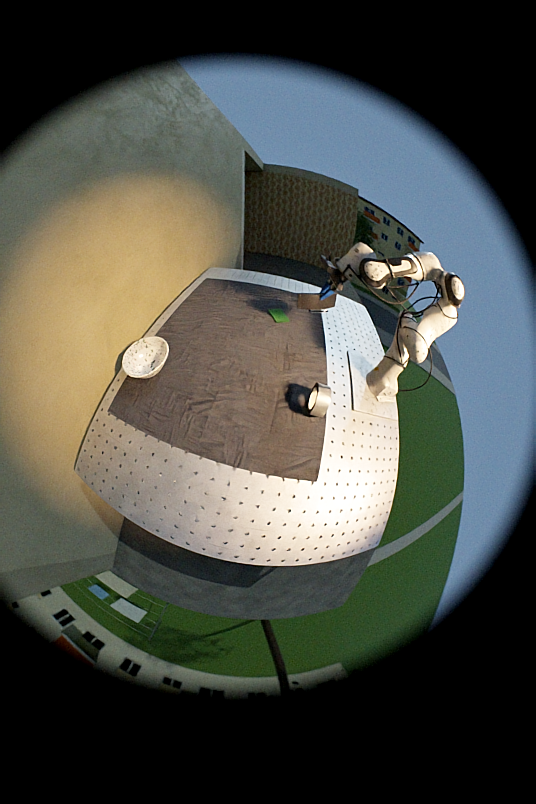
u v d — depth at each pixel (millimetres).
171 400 619
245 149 550
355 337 830
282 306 945
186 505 416
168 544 725
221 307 927
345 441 517
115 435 530
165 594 318
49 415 341
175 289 1028
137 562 532
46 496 204
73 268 302
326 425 559
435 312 203
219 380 667
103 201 209
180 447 525
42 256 132
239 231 1746
